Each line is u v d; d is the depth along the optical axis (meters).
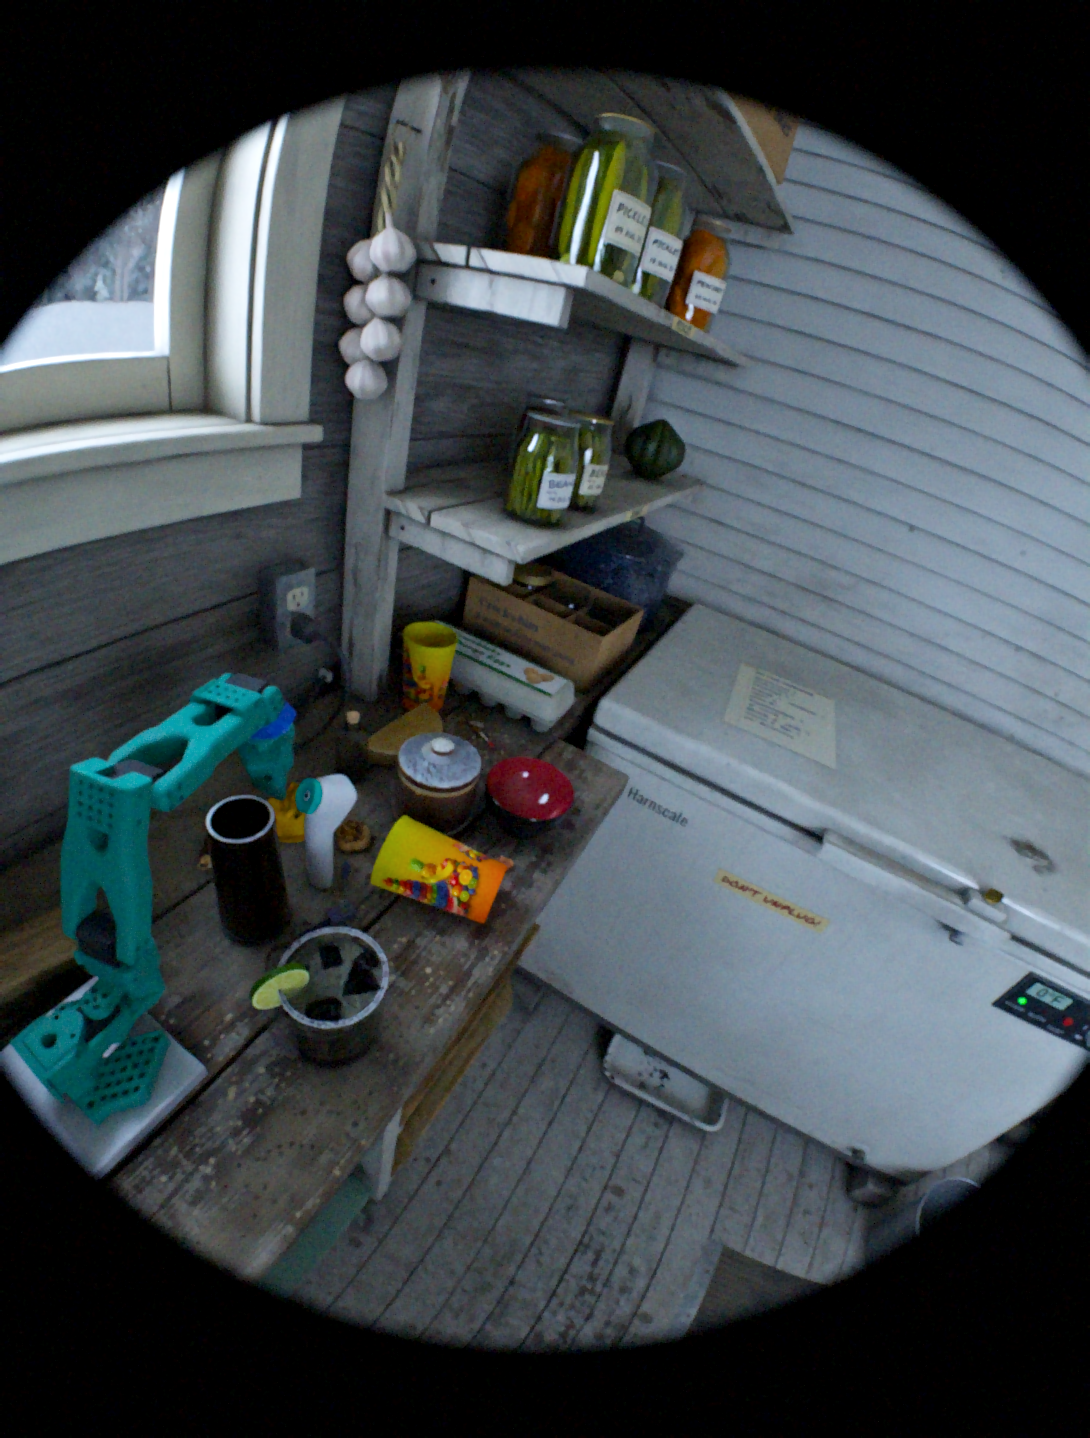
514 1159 1.120
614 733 0.945
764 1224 1.081
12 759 0.502
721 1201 1.116
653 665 1.067
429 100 0.455
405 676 0.856
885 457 1.149
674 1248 1.021
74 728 0.554
